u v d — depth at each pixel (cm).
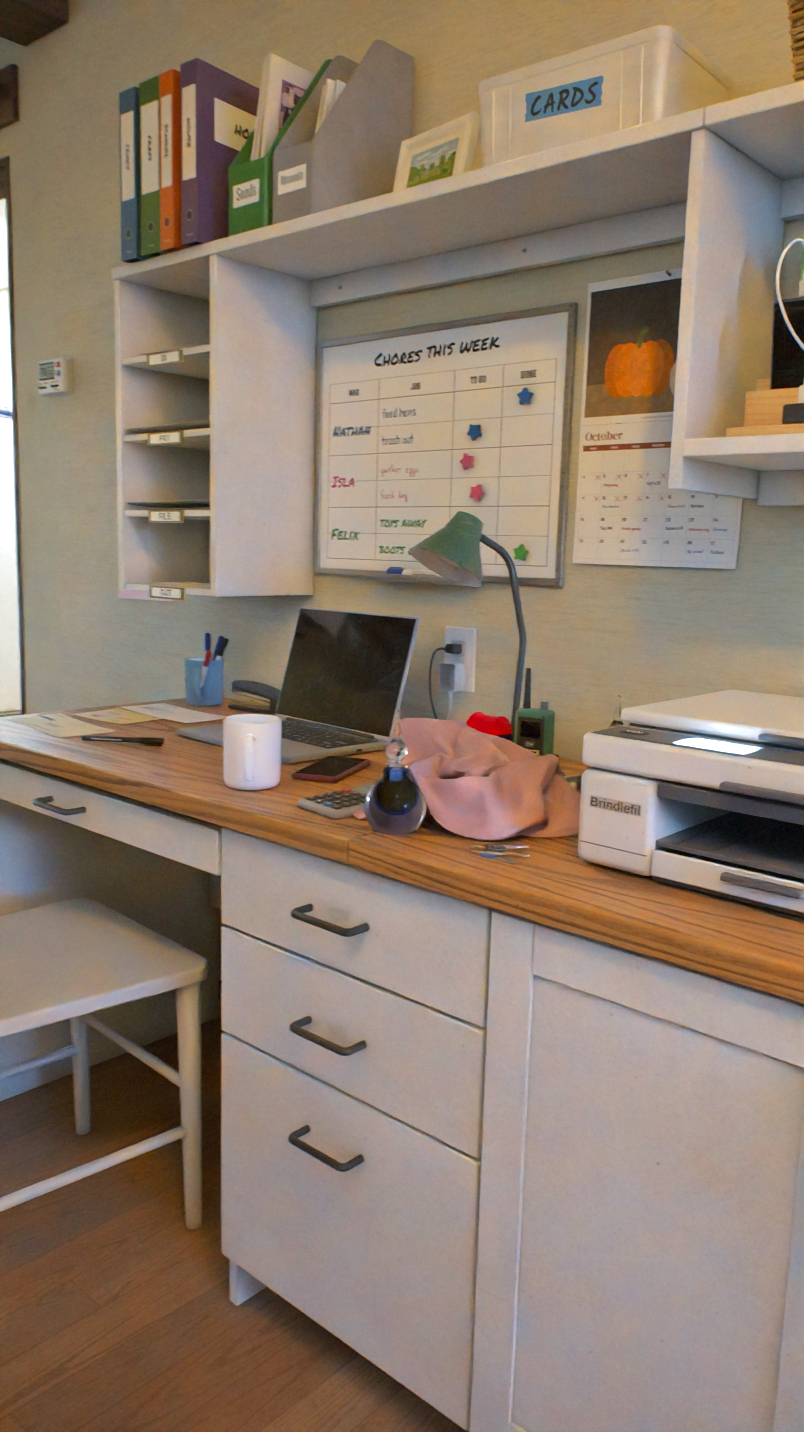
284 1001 136.8
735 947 92.6
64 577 275.2
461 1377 122.2
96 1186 181.7
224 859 142.3
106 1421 133.3
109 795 160.8
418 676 196.8
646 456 161.0
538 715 154.5
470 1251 119.2
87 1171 156.7
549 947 107.1
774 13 142.4
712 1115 97.2
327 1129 133.6
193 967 163.1
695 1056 97.7
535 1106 110.9
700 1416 101.2
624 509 164.3
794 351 126.2
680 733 114.3
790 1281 93.2
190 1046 165.5
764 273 141.2
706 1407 100.7
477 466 182.0
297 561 208.6
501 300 176.2
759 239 138.9
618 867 112.4
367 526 200.6
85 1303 153.8
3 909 203.5
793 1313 93.3
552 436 171.4
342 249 180.3
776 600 150.2
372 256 184.1
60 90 254.7
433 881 115.2
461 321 180.7
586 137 137.9
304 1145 131.6
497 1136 114.2
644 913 100.7
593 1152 106.5
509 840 124.9
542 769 128.5
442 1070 119.3
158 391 214.7
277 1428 133.0
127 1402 136.3
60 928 177.9
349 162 173.5
